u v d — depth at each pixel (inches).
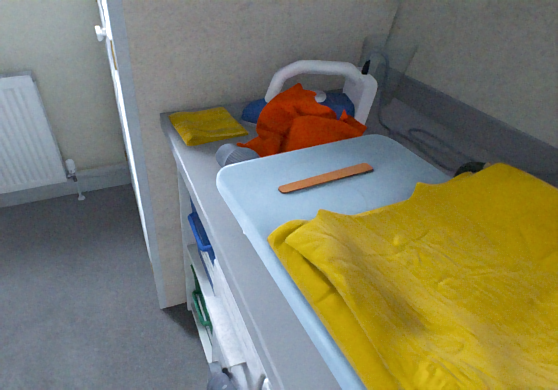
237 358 19.29
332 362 10.77
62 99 62.64
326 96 28.44
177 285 51.51
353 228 14.14
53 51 56.84
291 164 18.62
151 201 38.57
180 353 49.14
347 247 12.50
